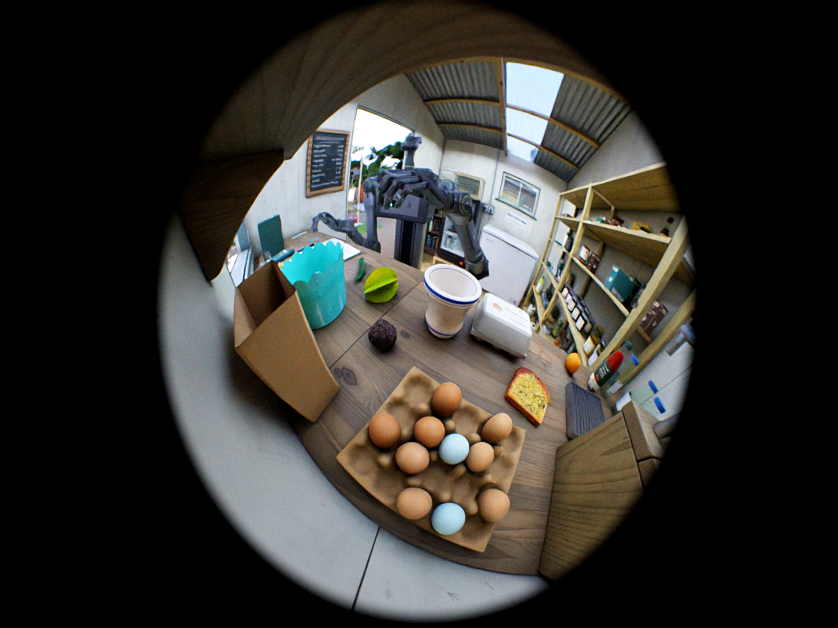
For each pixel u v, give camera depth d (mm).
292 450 86
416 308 402
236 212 52
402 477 133
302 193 678
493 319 302
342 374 240
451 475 138
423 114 1140
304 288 220
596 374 222
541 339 389
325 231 1076
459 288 348
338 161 790
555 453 139
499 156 1594
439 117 1299
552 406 224
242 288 97
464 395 254
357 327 325
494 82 429
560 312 1213
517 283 1962
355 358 271
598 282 391
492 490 103
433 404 208
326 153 646
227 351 54
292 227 738
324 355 254
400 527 75
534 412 208
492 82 438
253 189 62
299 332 119
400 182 251
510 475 124
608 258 458
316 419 160
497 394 257
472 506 90
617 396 180
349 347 285
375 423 153
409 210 794
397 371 271
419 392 246
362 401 215
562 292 960
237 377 58
